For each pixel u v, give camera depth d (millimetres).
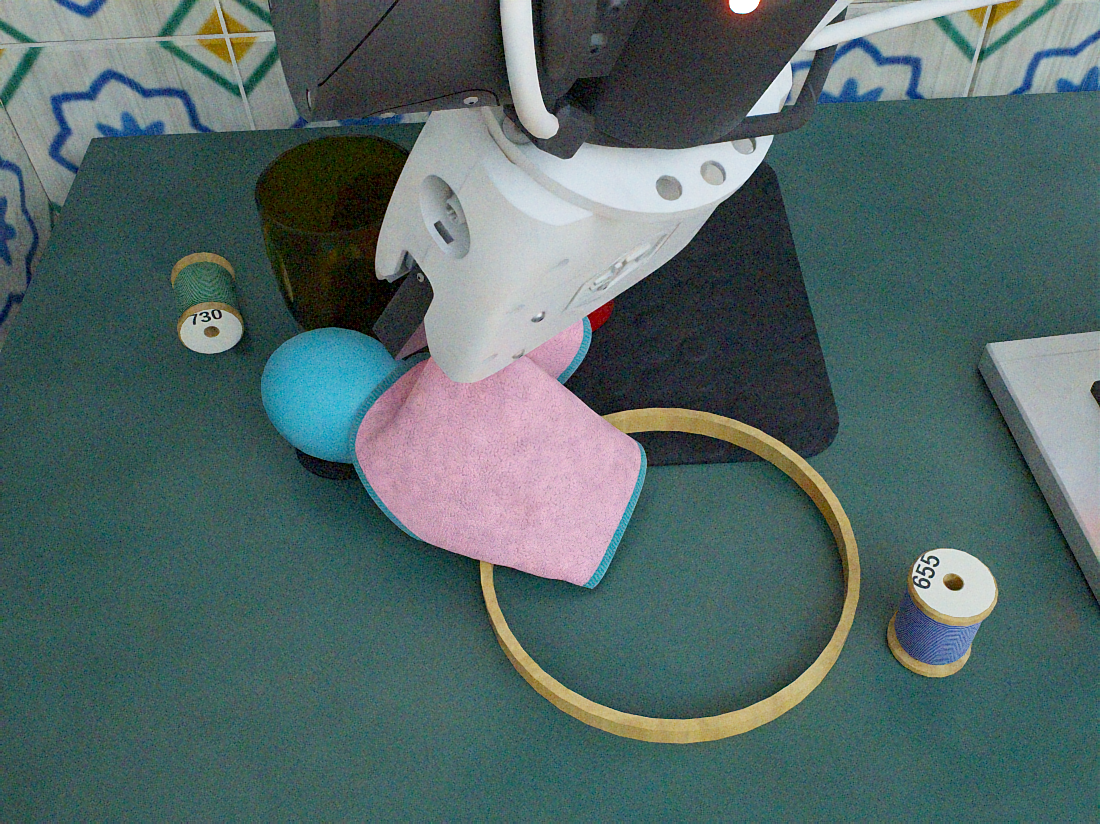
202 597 462
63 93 669
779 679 428
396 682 433
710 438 506
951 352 539
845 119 670
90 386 545
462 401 419
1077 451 474
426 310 311
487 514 434
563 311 314
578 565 451
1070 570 455
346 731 420
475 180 247
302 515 488
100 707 431
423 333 329
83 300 587
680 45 203
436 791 403
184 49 649
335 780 408
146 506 495
